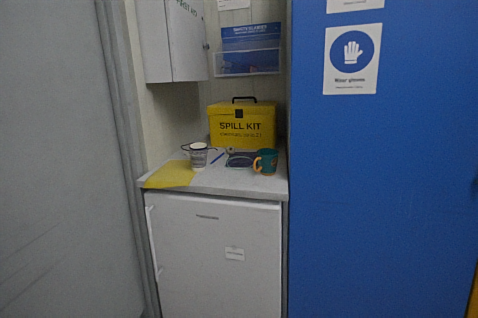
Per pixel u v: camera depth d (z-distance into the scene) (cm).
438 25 51.3
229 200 69.4
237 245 71.1
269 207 65.4
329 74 59.4
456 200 58.7
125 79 70.9
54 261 53.8
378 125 59.3
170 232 76.9
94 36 65.1
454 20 50.4
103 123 68.5
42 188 51.0
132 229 81.9
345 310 74.8
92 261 64.6
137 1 74.5
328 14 56.4
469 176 56.7
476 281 62.4
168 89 97.8
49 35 52.5
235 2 116.9
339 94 60.0
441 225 61.1
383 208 64.0
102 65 68.0
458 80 52.8
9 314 44.9
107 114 70.0
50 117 52.8
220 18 121.1
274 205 65.7
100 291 67.5
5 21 44.1
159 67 78.1
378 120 59.0
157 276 77.7
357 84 58.3
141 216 81.3
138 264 85.4
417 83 55.0
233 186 68.6
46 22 51.8
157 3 73.0
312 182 67.5
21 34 46.9
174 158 96.2
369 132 60.3
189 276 79.4
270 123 98.6
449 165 57.3
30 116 48.6
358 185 64.2
